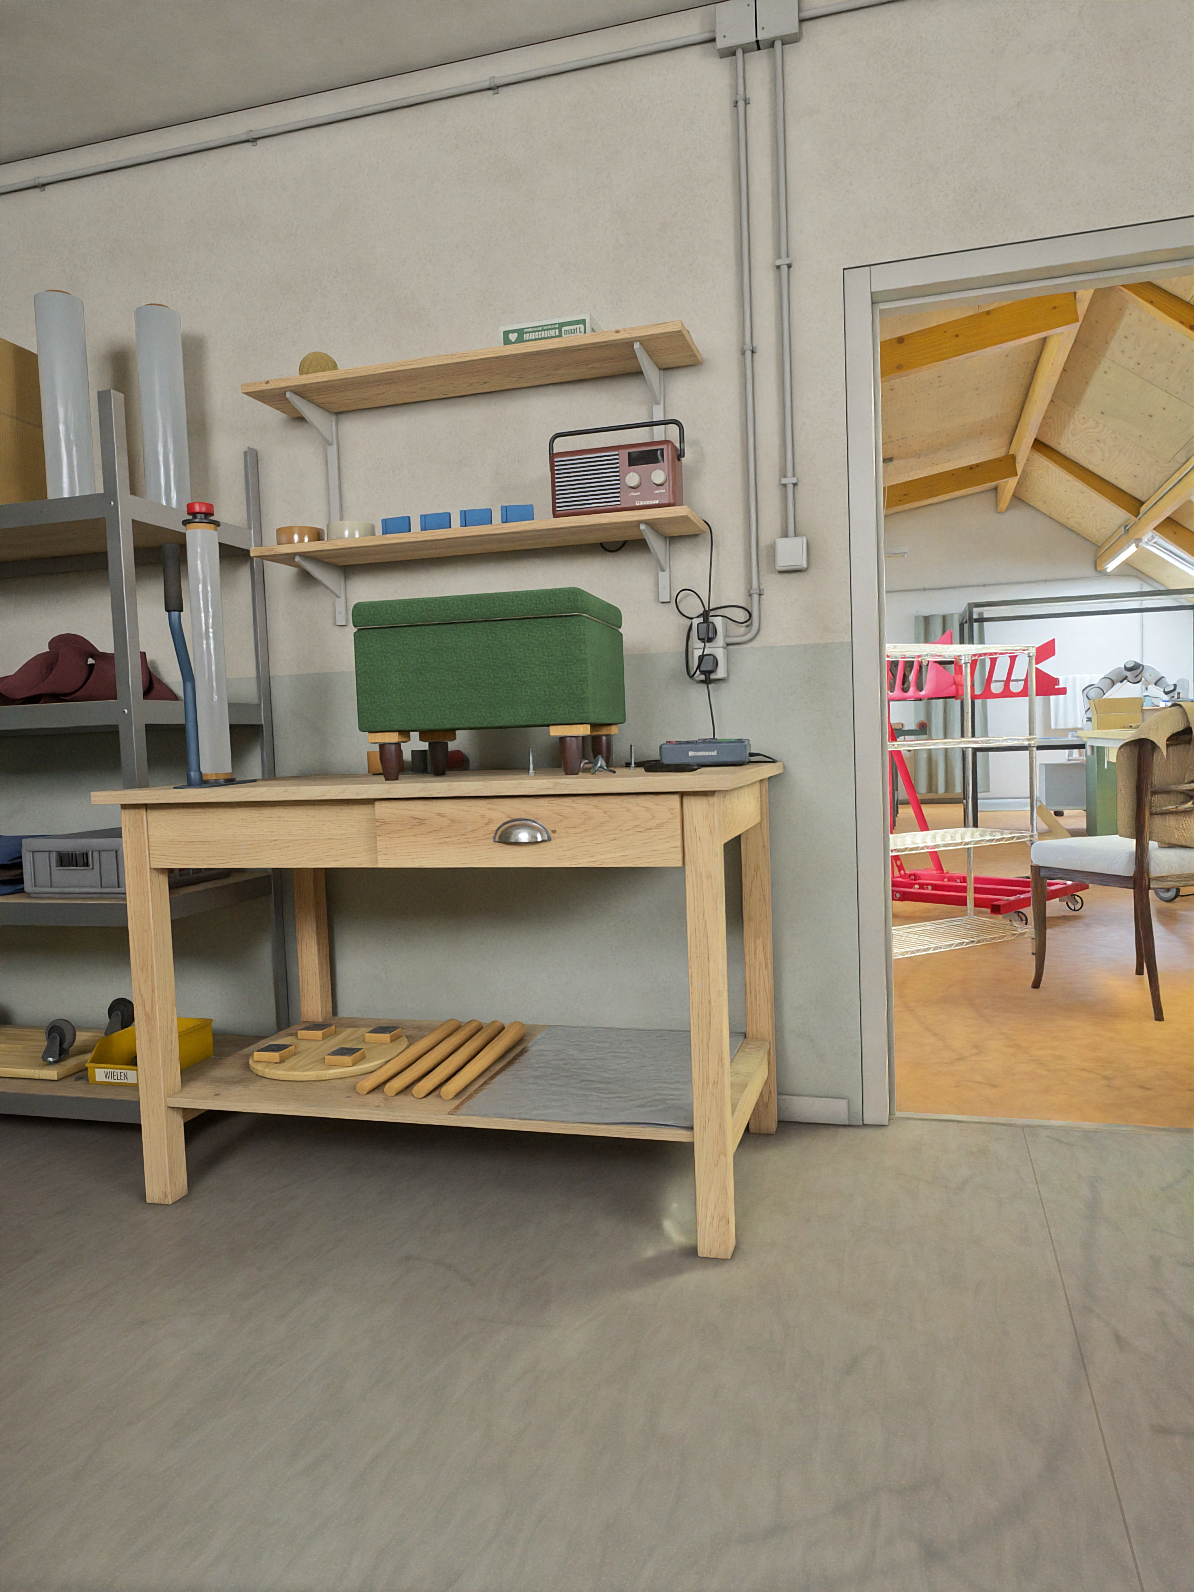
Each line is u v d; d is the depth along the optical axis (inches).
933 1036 119.10
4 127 103.83
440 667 76.78
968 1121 92.96
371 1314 65.16
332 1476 50.79
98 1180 87.37
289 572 104.61
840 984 92.92
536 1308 65.14
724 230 91.13
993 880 203.30
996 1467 49.71
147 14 88.75
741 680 93.41
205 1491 50.08
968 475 375.63
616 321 94.18
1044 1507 47.06
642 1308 64.69
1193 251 83.00
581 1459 51.33
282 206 102.09
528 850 71.41
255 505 104.11
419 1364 59.71
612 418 94.88
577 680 74.62
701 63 90.68
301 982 103.30
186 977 111.13
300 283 102.14
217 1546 46.58
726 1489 48.92
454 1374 58.64
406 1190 83.14
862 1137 90.45
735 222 90.83
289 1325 64.26
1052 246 84.53
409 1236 75.33
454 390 96.42
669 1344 60.75
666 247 92.55
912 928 165.12
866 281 88.47
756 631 92.07
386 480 101.16
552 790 69.61
